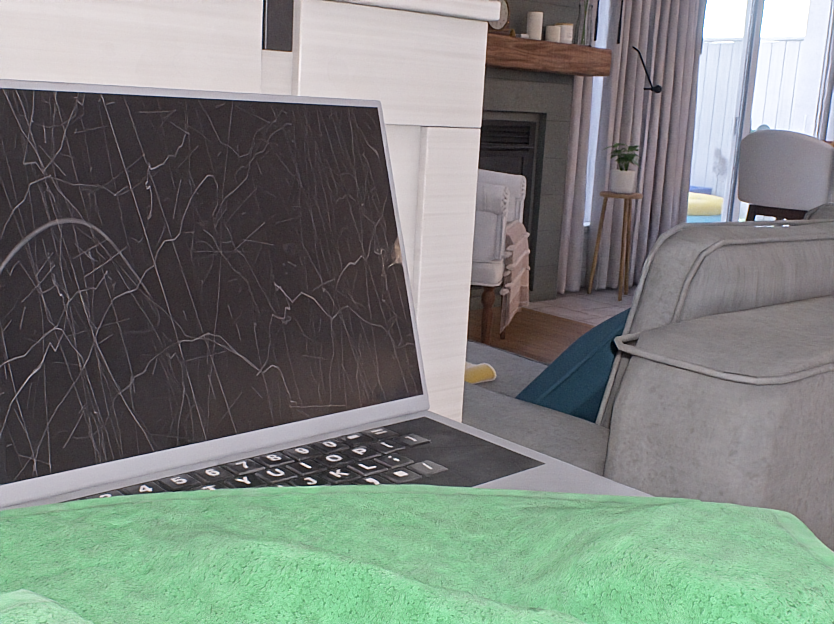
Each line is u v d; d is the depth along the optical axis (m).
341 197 0.660
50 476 0.509
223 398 0.581
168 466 0.553
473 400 1.285
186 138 0.587
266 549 0.408
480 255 3.513
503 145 4.803
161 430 0.553
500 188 3.466
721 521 0.417
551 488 0.556
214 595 0.397
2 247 0.507
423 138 0.819
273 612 0.385
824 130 7.111
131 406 0.543
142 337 0.552
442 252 0.851
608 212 5.455
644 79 5.524
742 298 1.203
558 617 0.358
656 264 1.195
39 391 0.510
